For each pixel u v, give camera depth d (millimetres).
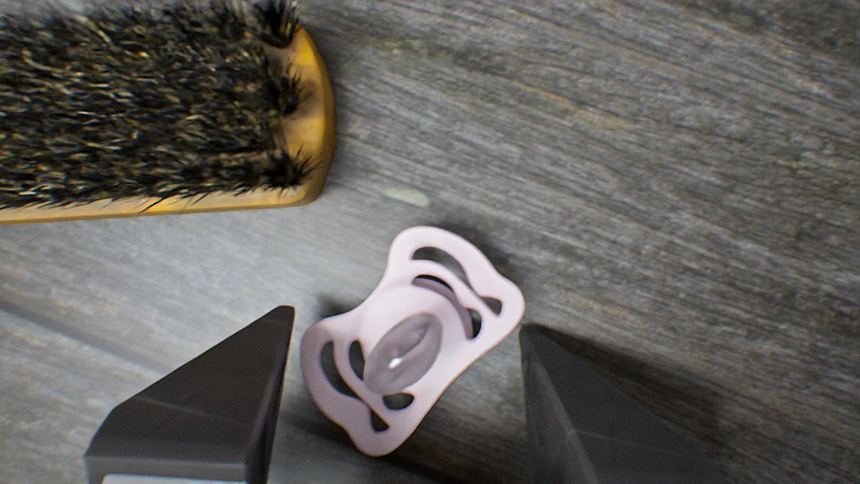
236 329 182
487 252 177
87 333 185
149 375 184
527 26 178
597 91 176
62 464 185
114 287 185
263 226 182
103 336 185
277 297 181
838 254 170
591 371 151
